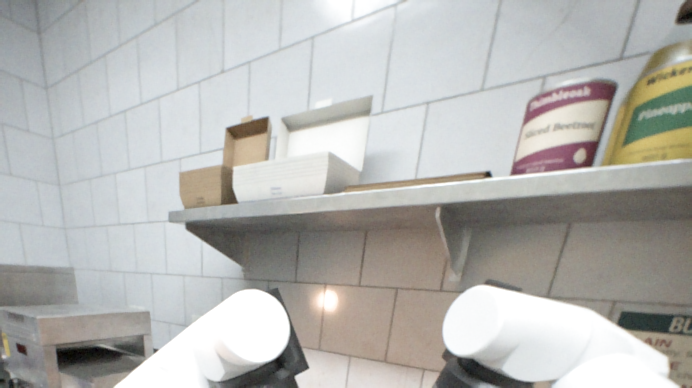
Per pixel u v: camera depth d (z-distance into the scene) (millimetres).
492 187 508
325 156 654
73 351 1249
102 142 1444
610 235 641
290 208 706
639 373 229
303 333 1085
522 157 513
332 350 1039
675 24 545
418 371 905
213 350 308
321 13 840
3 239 1595
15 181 1579
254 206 756
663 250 608
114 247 1569
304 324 1075
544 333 289
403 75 772
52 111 1604
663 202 481
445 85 732
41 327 916
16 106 1520
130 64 1247
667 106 417
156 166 1291
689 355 615
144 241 1435
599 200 486
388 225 796
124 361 1154
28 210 1643
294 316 1090
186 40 1084
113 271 1621
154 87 1206
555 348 298
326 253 977
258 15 932
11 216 1598
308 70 889
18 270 1239
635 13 566
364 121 774
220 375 322
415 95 767
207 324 308
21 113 1539
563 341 295
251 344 289
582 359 305
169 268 1383
